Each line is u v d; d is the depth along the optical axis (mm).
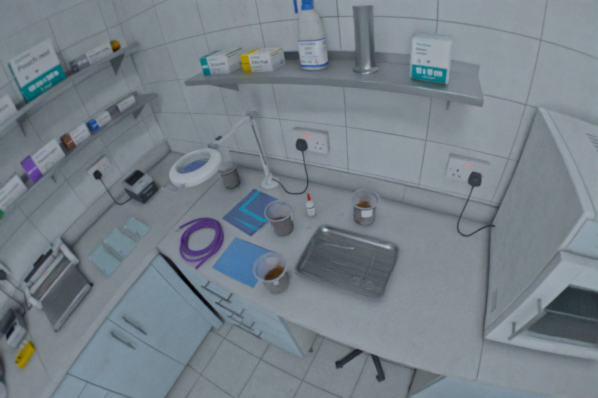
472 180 811
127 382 978
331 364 1432
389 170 1025
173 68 1155
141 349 1063
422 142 877
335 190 1185
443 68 549
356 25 595
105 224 1221
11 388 520
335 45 780
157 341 1160
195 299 1396
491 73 612
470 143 788
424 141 871
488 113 693
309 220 1076
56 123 942
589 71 436
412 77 602
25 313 810
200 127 1375
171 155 1638
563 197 382
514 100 623
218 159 821
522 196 619
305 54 708
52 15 720
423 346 664
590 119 508
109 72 1134
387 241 929
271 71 784
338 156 1096
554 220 406
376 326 734
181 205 1246
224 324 1687
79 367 738
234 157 1386
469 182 822
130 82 1276
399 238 955
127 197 1370
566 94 517
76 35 881
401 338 694
